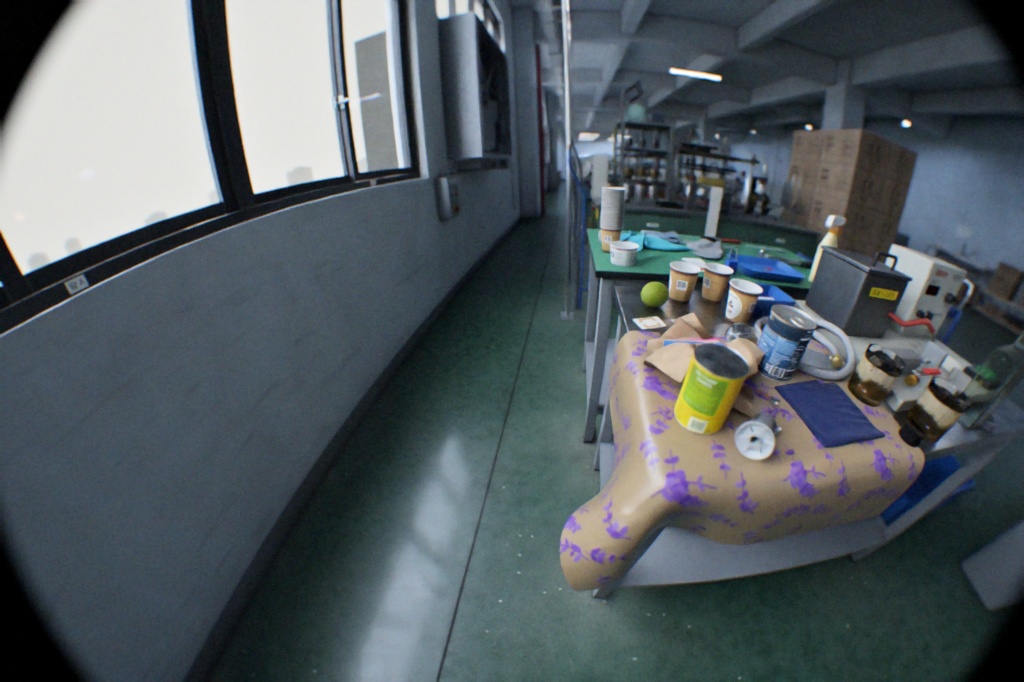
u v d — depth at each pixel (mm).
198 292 587
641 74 7086
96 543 226
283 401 940
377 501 1053
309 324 1080
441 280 2429
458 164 2758
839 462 268
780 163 10463
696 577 608
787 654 440
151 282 440
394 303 1750
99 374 311
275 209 891
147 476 399
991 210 2111
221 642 432
